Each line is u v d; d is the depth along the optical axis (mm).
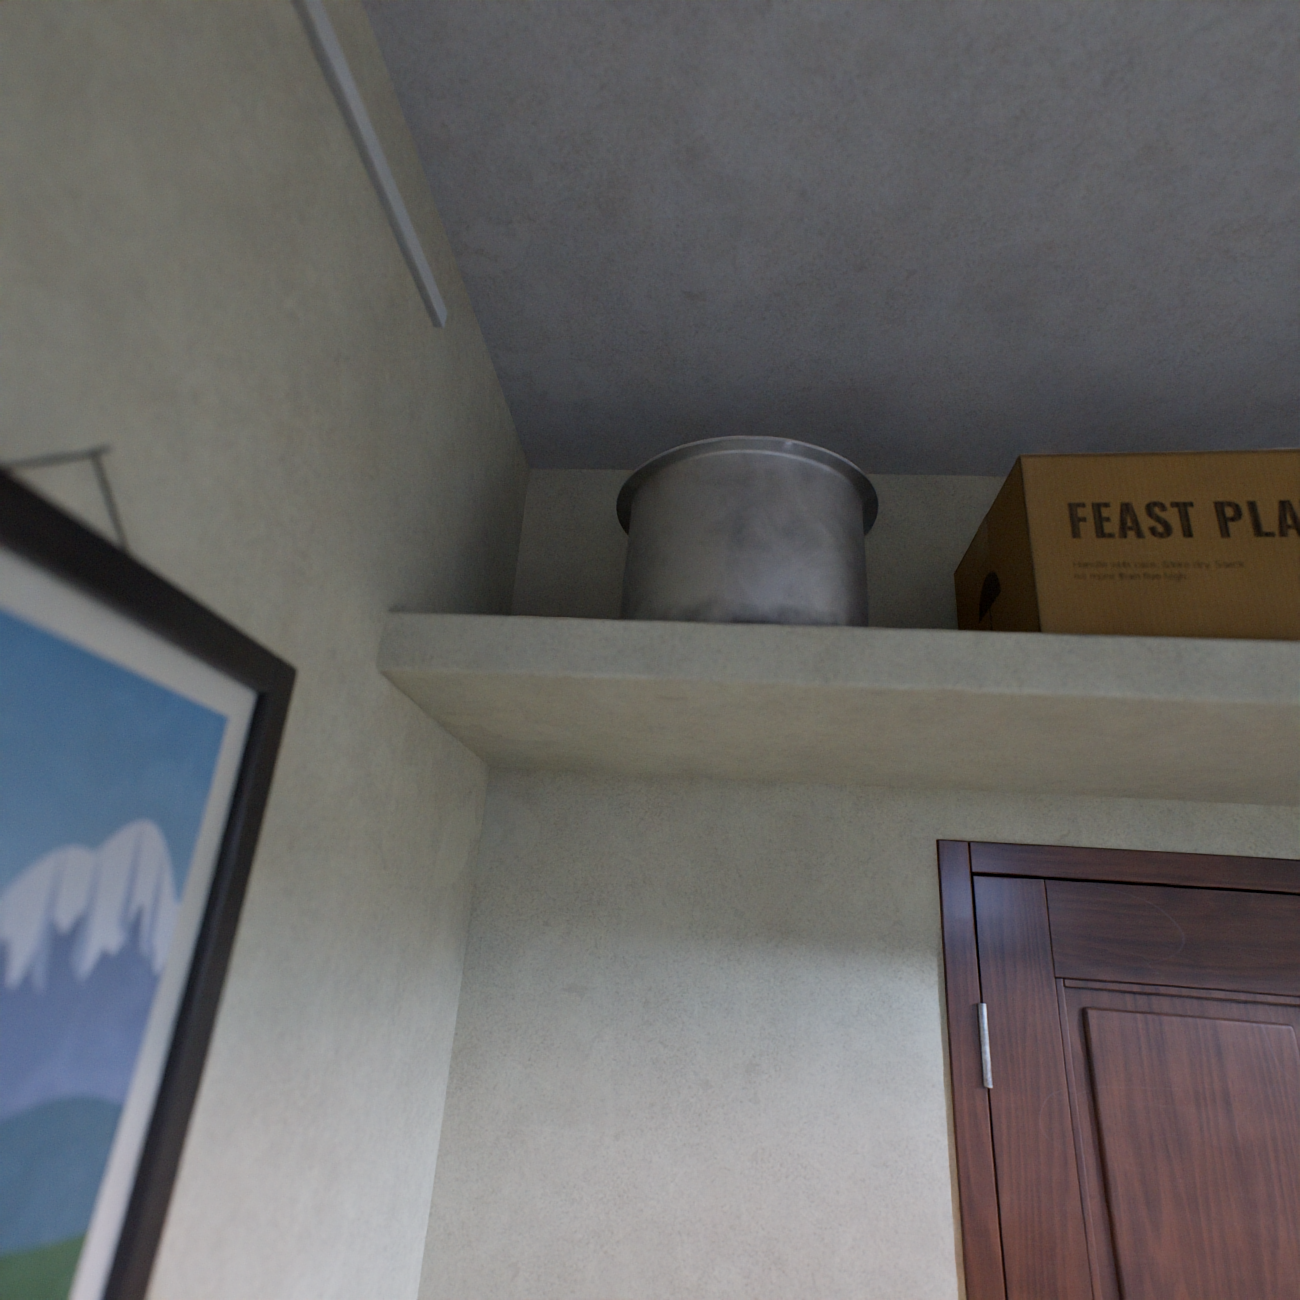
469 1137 1046
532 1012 1095
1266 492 877
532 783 1210
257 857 597
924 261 940
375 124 752
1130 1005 1053
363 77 726
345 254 701
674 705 847
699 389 1183
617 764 1145
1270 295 957
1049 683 739
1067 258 923
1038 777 1054
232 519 552
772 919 1116
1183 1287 941
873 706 805
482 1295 984
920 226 895
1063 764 979
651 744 1018
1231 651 737
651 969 1104
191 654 495
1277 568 845
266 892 611
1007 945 1079
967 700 767
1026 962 1070
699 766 1122
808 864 1138
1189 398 1131
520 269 992
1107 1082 1018
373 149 721
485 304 1051
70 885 412
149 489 471
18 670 377
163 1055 489
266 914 613
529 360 1148
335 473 697
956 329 1037
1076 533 888
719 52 737
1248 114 763
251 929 593
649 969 1104
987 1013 1052
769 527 898
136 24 453
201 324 512
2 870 373
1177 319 998
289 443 621
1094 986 1057
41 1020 398
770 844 1152
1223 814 1122
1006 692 741
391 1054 872
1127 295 968
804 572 888
